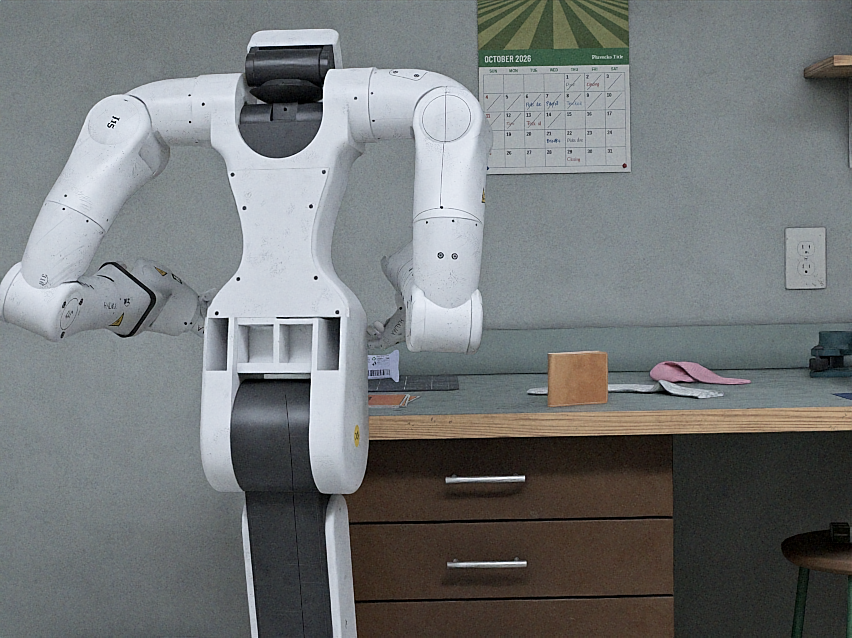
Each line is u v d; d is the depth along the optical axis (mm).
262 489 2168
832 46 3203
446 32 3205
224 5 3204
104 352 3246
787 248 3221
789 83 3207
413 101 2136
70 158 2191
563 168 3216
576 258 3230
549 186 3222
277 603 2214
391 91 2143
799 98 3209
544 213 3225
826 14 3199
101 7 3205
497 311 3237
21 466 3261
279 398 2136
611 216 3225
